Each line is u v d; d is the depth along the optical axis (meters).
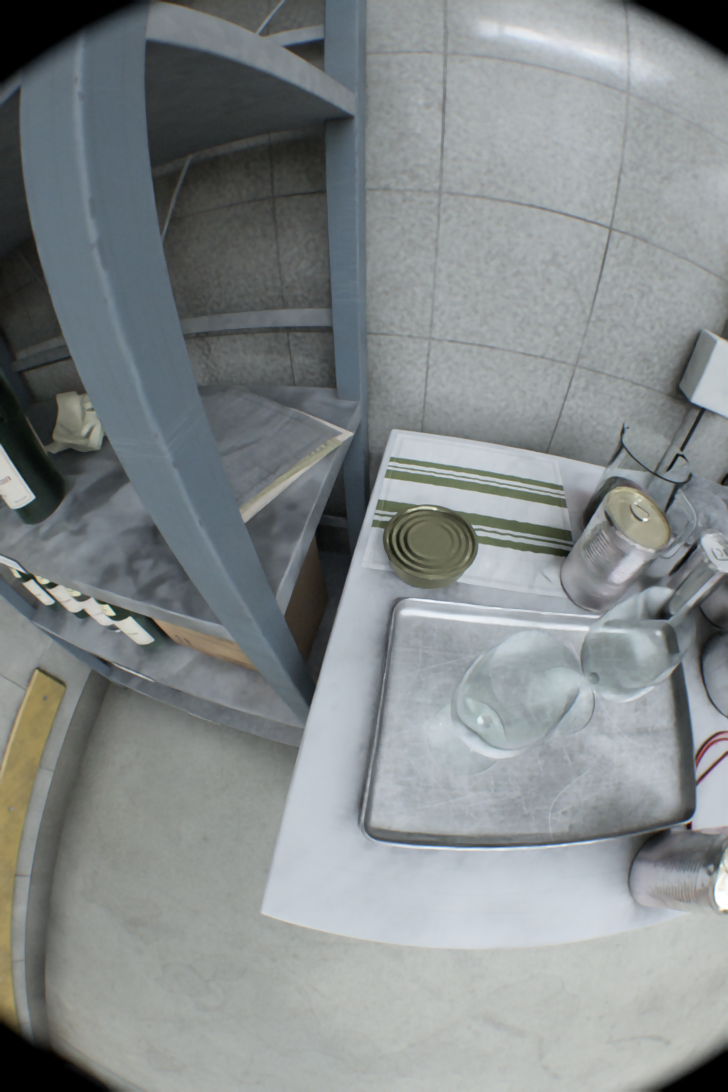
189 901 0.699
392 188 0.295
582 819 0.232
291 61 0.081
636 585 0.373
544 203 0.272
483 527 0.420
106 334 0.095
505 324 0.411
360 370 0.453
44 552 0.334
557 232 0.297
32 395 0.604
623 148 0.178
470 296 0.392
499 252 0.337
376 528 0.417
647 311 0.335
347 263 0.340
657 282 0.299
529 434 0.536
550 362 0.437
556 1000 0.465
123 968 0.461
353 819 0.245
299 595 0.581
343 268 0.345
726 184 0.146
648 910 0.166
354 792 0.259
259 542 0.345
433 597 0.367
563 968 0.550
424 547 0.367
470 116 0.202
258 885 0.767
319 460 0.414
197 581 0.229
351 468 0.591
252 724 0.971
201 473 0.170
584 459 0.545
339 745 0.282
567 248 0.309
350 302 0.379
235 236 0.356
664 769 0.247
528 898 0.197
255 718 0.982
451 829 0.237
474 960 0.617
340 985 0.567
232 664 0.676
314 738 0.285
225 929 0.657
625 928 0.160
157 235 0.090
